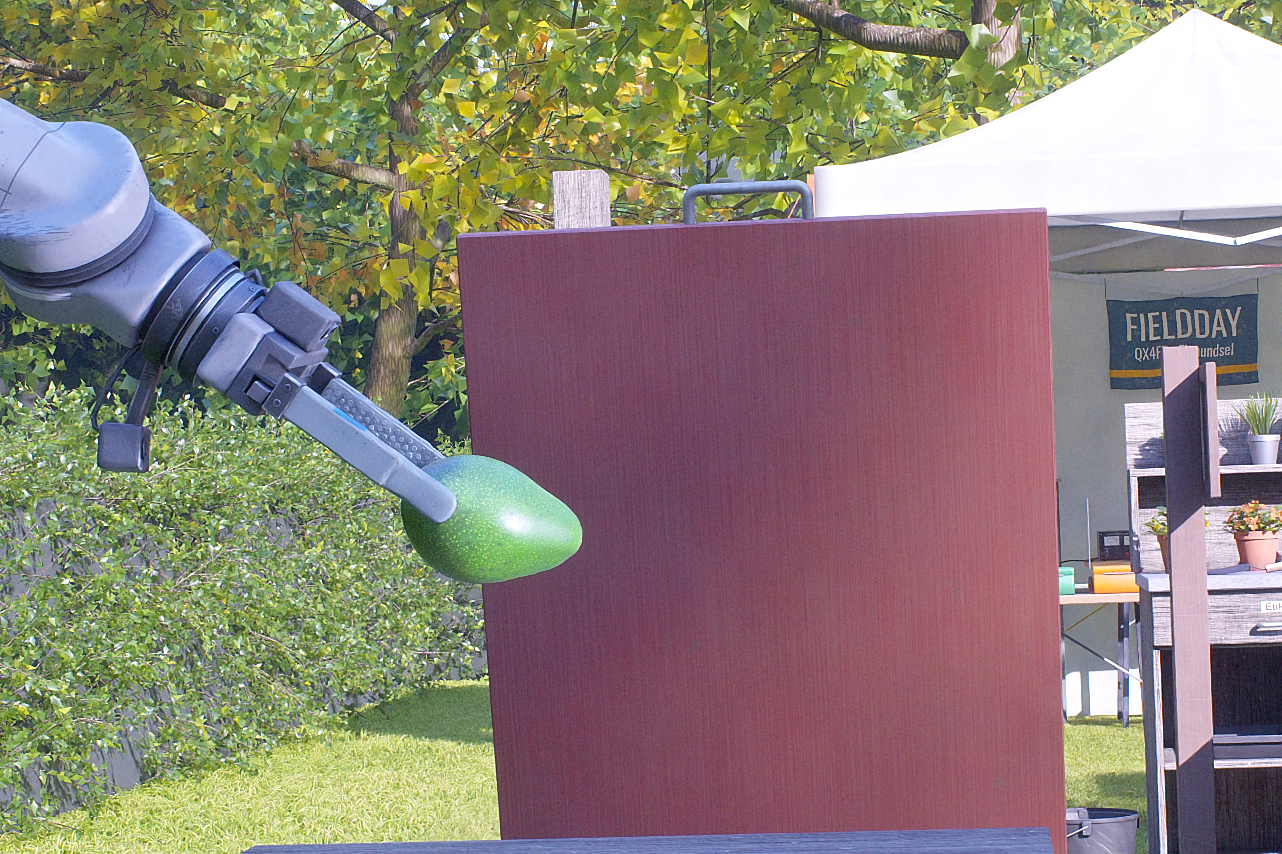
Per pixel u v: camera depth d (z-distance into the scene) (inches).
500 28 1157.99
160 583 495.78
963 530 122.27
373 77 1157.97
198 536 521.22
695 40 926.66
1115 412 555.01
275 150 1185.95
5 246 60.81
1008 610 122.82
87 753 420.55
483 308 122.14
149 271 61.31
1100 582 375.05
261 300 61.76
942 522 122.28
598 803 126.36
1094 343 555.70
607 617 124.52
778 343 121.29
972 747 124.26
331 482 588.56
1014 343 120.37
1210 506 325.20
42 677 407.25
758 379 121.70
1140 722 545.46
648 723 125.37
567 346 122.15
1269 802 323.49
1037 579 122.42
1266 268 552.57
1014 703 123.67
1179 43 486.52
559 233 121.16
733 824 125.99
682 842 105.12
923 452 121.71
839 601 123.42
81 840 400.15
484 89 1150.69
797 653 124.08
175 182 1364.29
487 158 943.31
